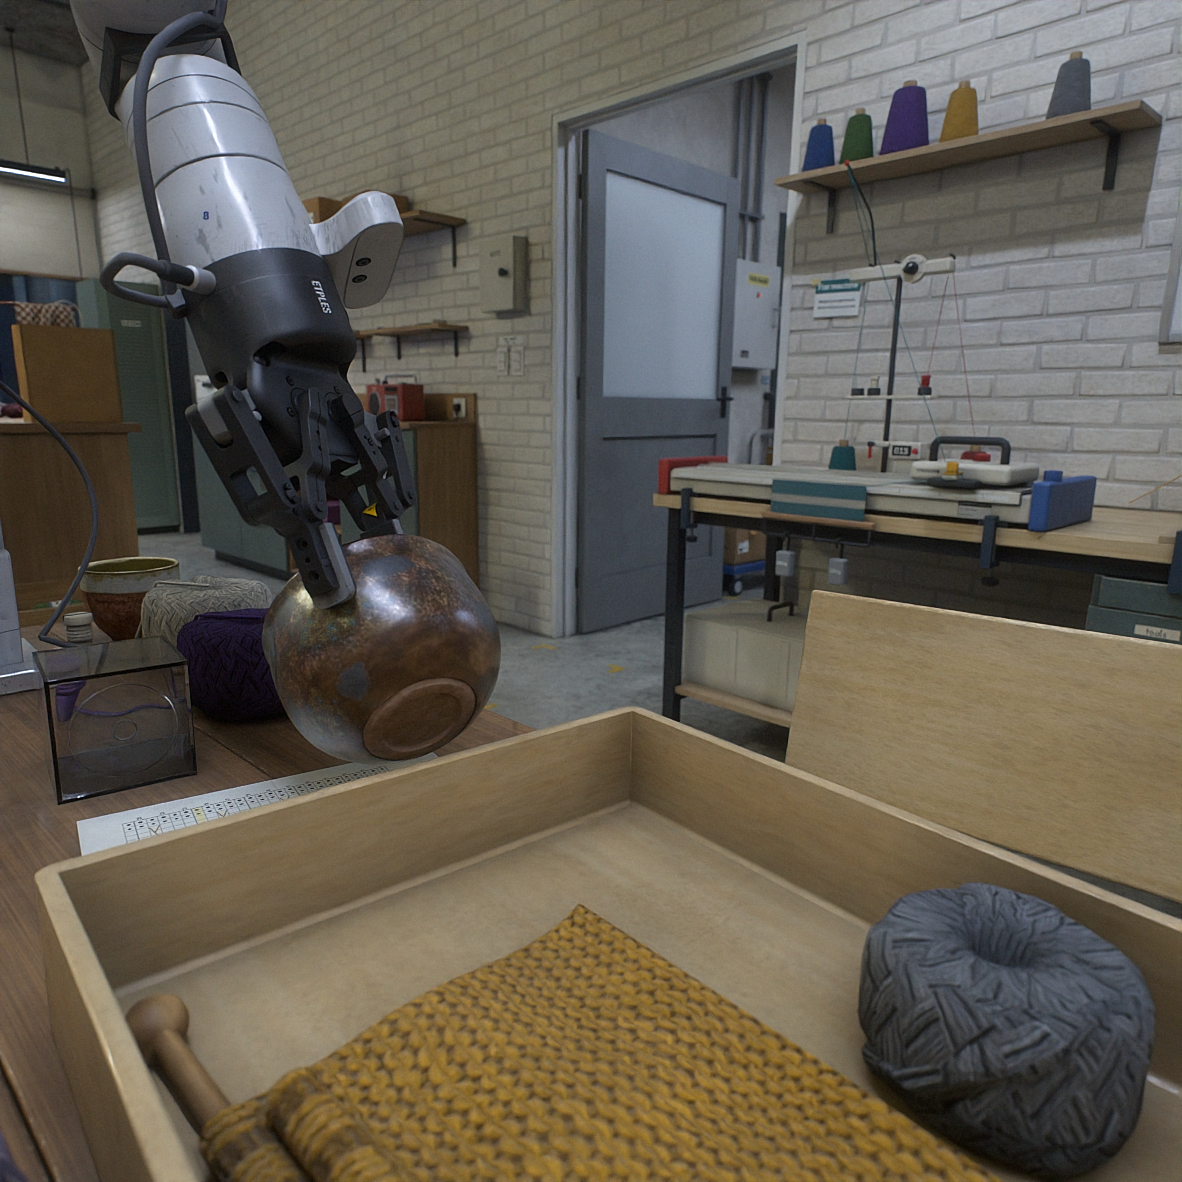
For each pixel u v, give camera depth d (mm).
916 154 2239
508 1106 273
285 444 423
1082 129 2041
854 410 2636
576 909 378
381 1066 292
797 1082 286
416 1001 320
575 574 3783
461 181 3789
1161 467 2106
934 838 366
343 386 471
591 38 3166
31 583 2751
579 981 337
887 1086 305
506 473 3843
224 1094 298
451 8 3679
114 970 345
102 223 6928
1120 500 2174
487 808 449
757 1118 274
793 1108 278
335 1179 240
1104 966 281
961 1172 254
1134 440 2136
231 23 5014
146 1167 206
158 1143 208
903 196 2450
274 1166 249
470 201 3762
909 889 378
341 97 4344
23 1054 327
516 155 3523
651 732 495
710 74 2853
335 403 452
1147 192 2057
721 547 4480
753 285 4838
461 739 630
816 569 2806
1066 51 2136
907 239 2458
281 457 427
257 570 5170
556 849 461
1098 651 626
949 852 361
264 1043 321
